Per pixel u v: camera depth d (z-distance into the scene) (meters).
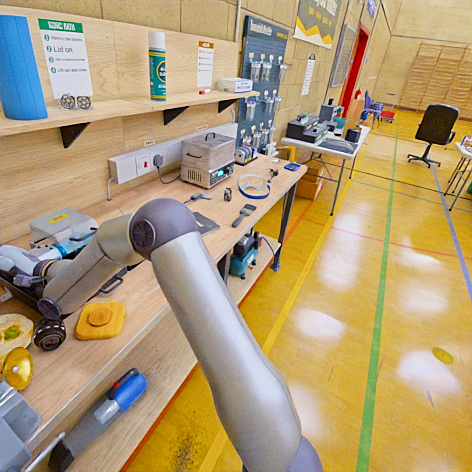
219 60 1.641
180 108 1.322
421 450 1.316
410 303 2.162
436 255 2.785
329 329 1.869
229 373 0.354
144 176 1.403
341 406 1.453
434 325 1.997
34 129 0.729
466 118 12.437
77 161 1.052
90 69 0.980
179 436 1.263
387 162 5.404
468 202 4.101
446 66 11.927
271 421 0.342
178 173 1.563
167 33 1.232
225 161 1.472
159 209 0.378
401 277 2.425
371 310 2.056
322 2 2.938
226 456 1.219
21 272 0.579
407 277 2.434
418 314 2.072
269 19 2.066
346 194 3.842
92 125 1.058
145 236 0.373
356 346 1.777
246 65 1.928
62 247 0.749
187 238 0.382
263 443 0.338
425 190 4.326
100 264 0.440
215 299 0.372
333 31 3.692
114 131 1.156
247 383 0.351
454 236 3.161
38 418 0.503
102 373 0.613
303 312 1.971
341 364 1.659
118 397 1.043
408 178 4.726
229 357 0.357
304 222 3.056
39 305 0.505
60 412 0.533
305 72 3.228
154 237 0.368
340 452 1.278
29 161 0.901
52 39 0.844
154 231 0.367
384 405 1.480
